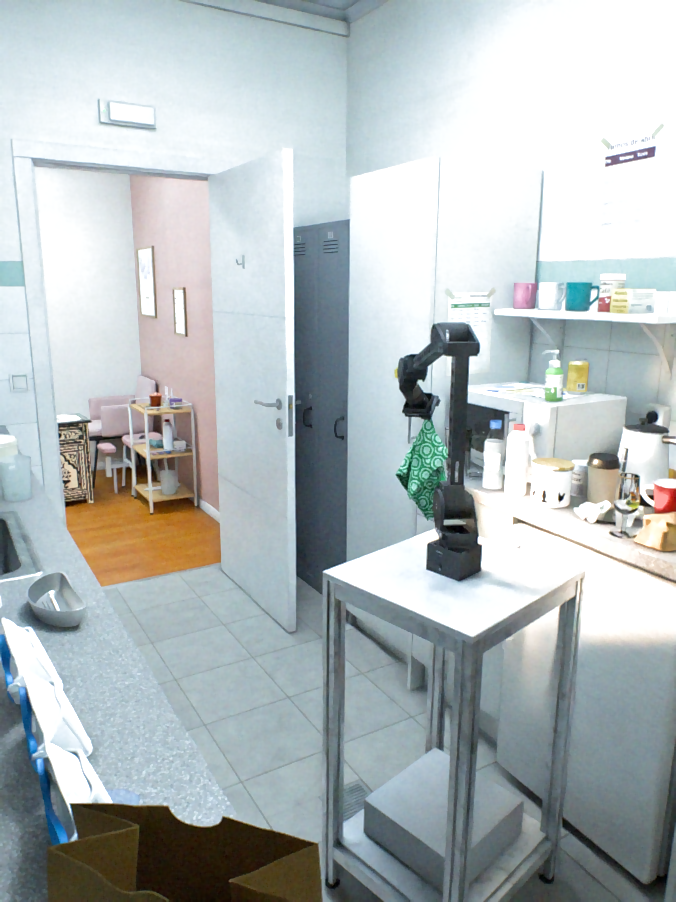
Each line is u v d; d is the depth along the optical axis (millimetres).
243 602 3385
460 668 1337
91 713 1007
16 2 2774
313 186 3593
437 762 1883
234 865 418
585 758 1866
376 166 3426
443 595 1475
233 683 2694
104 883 361
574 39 2354
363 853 1704
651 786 1691
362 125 3491
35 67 2852
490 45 2687
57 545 1656
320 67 3482
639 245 2229
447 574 1565
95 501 4952
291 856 382
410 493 2165
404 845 1662
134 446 4907
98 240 5436
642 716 1691
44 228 5224
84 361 5566
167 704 1030
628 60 2190
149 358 5550
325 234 3030
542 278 2591
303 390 3375
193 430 4707
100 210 5400
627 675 1716
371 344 2722
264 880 378
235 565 3563
